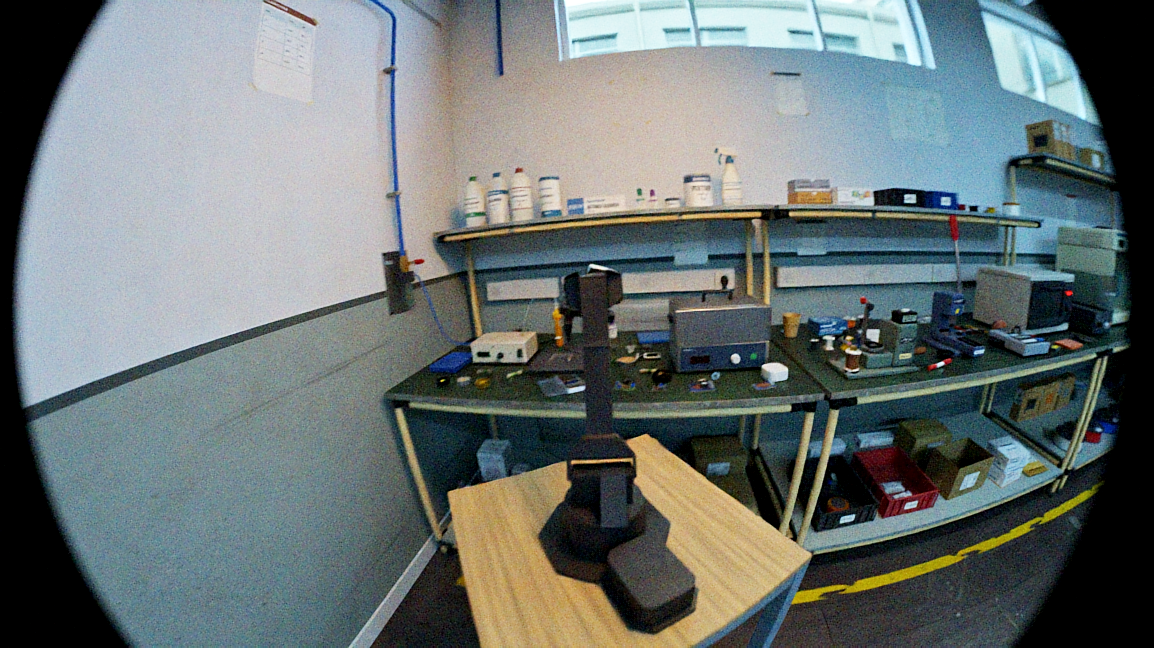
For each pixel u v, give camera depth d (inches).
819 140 50.79
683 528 19.98
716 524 19.77
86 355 10.42
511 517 22.51
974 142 41.42
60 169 7.52
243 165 23.76
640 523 18.47
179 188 17.70
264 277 27.17
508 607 15.12
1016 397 41.22
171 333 17.60
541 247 65.05
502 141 62.28
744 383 37.05
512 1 55.61
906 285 51.84
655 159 57.83
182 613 11.96
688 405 34.74
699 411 34.98
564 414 37.96
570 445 72.54
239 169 23.39
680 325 40.32
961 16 34.43
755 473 62.10
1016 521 25.69
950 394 52.73
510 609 14.99
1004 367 25.32
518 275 67.03
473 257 68.12
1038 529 21.46
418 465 45.41
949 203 37.70
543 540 19.84
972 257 46.58
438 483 54.31
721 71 51.91
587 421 20.06
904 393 29.66
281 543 24.35
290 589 23.39
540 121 60.17
